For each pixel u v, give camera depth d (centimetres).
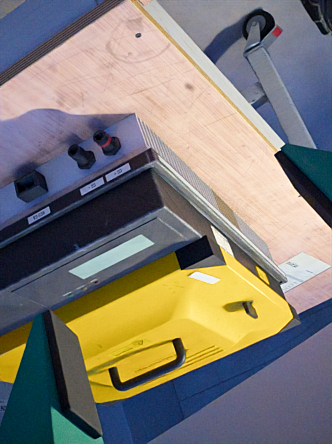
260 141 94.4
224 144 92.5
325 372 7.1
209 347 106.9
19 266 80.5
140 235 78.4
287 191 109.0
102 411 320.0
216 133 89.8
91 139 82.7
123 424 312.5
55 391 13.2
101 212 78.2
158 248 82.6
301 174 13.9
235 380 357.2
